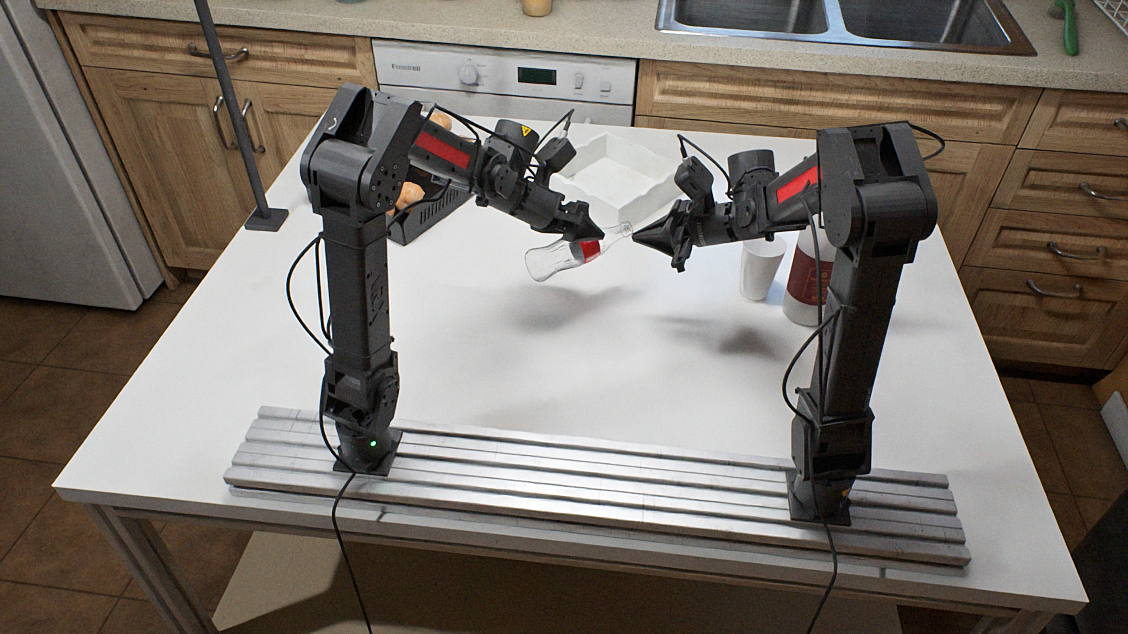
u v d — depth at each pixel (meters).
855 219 0.716
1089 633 1.541
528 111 1.821
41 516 1.835
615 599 1.452
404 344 1.194
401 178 0.791
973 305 2.030
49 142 1.921
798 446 0.886
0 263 2.240
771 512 0.935
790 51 1.616
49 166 1.971
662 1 1.798
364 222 0.828
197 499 0.985
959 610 0.966
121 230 2.196
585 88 1.757
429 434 1.023
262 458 0.982
